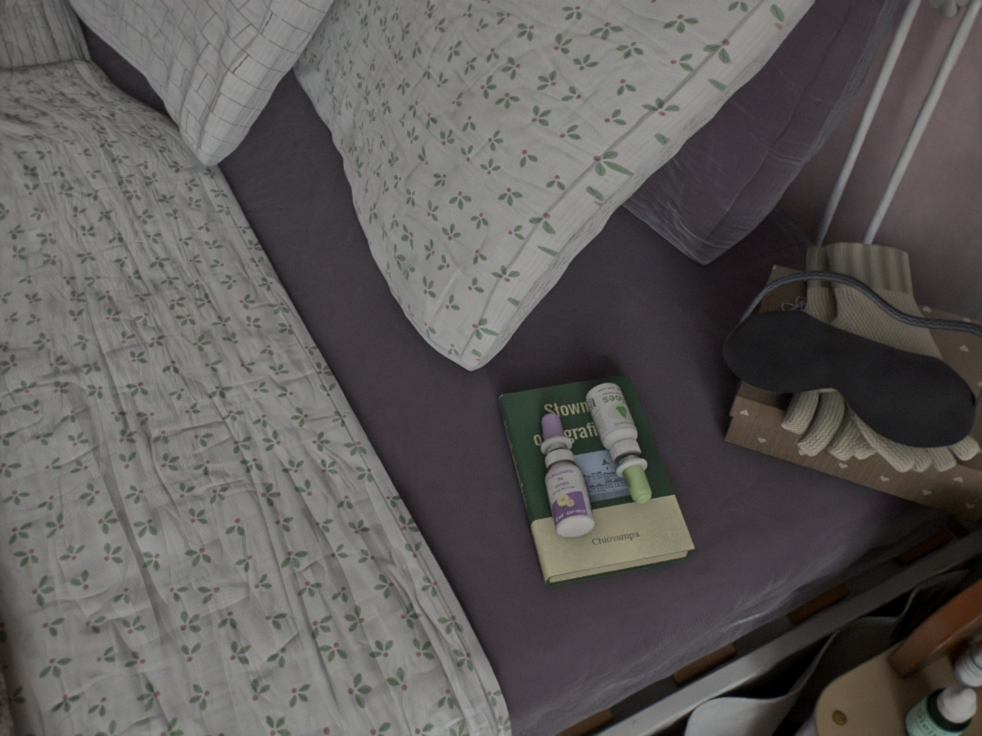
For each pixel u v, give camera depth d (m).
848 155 0.951
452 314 0.814
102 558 0.700
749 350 0.745
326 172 1.021
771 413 0.753
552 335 0.883
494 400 0.836
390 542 0.729
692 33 0.670
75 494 0.732
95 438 0.763
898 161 0.894
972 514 0.761
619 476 0.754
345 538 0.728
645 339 0.883
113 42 1.093
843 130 1.020
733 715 0.901
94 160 0.967
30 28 1.149
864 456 0.706
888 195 0.923
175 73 0.970
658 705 0.834
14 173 0.939
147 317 0.849
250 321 0.866
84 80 1.067
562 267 0.800
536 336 0.882
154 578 0.691
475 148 0.777
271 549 0.715
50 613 0.676
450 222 0.801
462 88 0.789
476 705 0.660
